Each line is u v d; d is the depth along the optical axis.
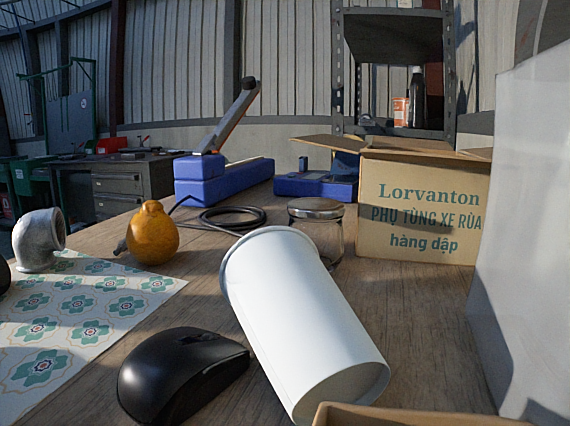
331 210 0.333
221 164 0.656
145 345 0.176
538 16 0.359
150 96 2.392
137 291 0.307
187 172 0.606
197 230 0.505
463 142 0.833
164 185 1.824
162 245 0.354
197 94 2.264
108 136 2.512
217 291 0.319
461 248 0.360
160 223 0.358
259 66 2.074
